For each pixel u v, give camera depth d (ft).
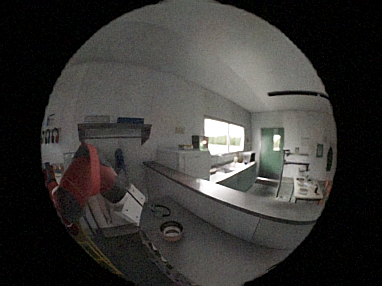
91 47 1.625
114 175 0.829
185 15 1.591
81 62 2.158
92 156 0.624
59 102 1.948
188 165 4.257
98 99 3.483
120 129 4.329
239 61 4.085
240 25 1.709
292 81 4.047
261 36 1.878
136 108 4.725
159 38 2.767
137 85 4.597
